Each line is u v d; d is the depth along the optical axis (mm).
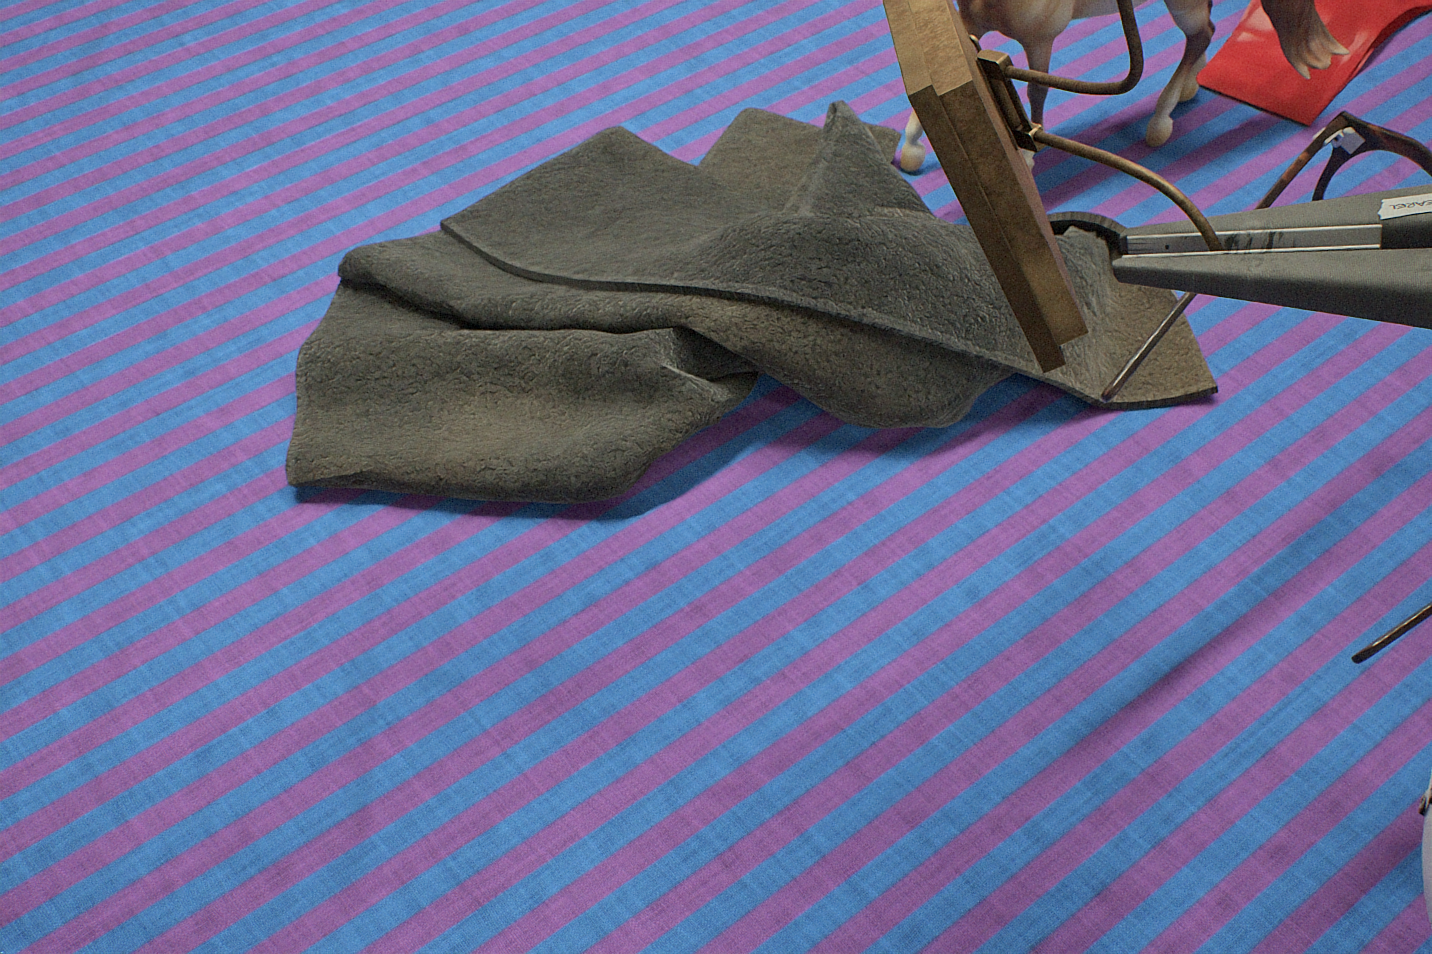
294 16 842
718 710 568
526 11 849
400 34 833
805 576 608
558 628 589
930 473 643
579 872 526
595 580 604
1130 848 536
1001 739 562
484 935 511
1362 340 699
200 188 748
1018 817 543
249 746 554
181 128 778
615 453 611
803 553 615
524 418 639
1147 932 516
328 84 803
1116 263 432
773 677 577
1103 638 592
